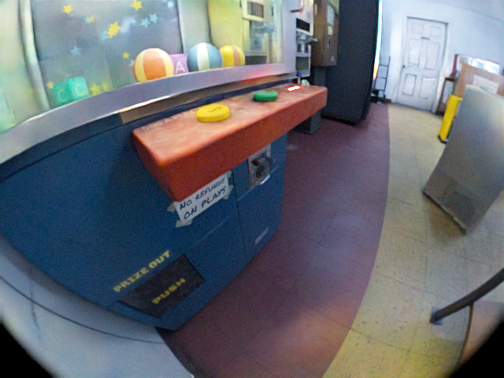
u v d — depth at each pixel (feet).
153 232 0.890
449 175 2.342
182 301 1.295
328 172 4.225
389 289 1.566
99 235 0.624
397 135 5.884
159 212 0.898
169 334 1.297
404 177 3.659
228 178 1.317
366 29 4.935
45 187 0.408
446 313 0.745
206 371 0.929
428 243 1.968
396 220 2.607
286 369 0.952
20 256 0.315
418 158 4.319
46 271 0.374
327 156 4.905
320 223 2.883
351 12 4.981
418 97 9.271
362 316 1.360
